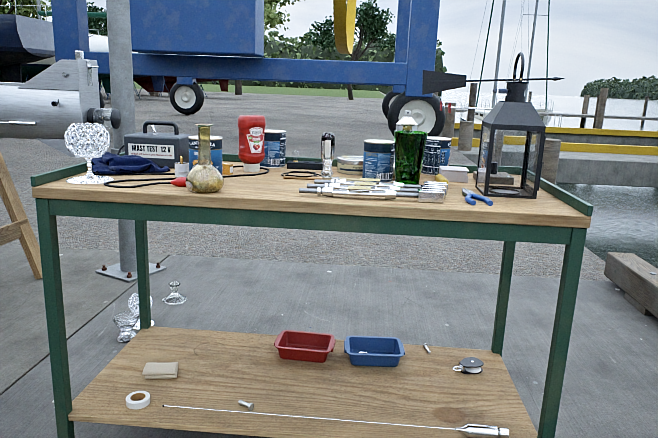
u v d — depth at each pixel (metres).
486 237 1.243
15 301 2.693
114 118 2.379
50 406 1.853
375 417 1.490
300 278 3.164
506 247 1.790
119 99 2.885
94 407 1.486
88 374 2.060
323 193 1.294
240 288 2.976
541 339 2.501
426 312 2.753
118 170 1.471
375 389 1.628
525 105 1.355
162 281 3.034
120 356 1.762
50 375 2.043
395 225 1.253
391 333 2.502
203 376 1.663
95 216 1.306
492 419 1.502
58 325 1.380
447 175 1.586
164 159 1.622
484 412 1.533
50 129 2.377
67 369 1.433
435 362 1.803
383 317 2.673
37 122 2.366
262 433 1.415
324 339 1.862
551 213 1.221
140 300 1.940
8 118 2.370
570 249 1.230
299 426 1.438
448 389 1.643
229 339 1.907
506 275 1.813
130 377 1.641
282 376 1.680
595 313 2.823
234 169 1.660
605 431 1.834
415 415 1.506
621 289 3.189
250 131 1.588
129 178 1.445
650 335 2.587
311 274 3.238
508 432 1.406
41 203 1.304
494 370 1.766
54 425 1.753
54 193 1.292
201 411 1.487
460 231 1.244
